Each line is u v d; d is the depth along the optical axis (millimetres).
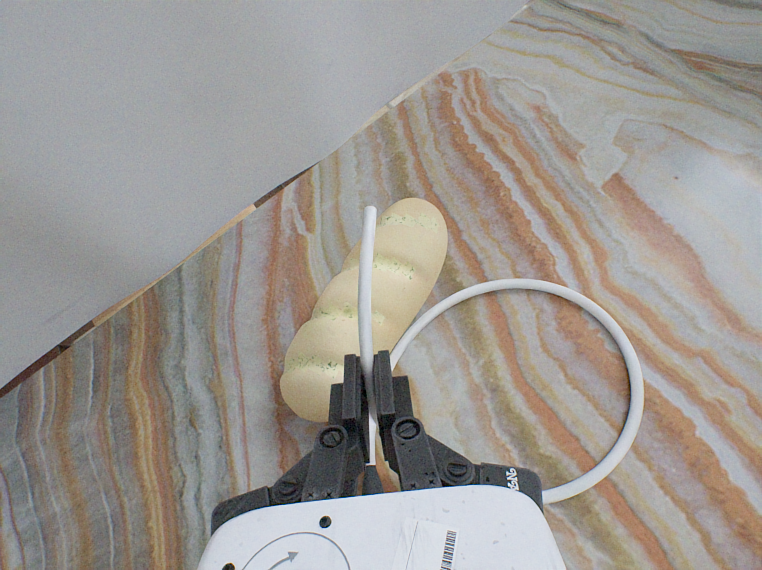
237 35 234
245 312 293
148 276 316
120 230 275
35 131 211
